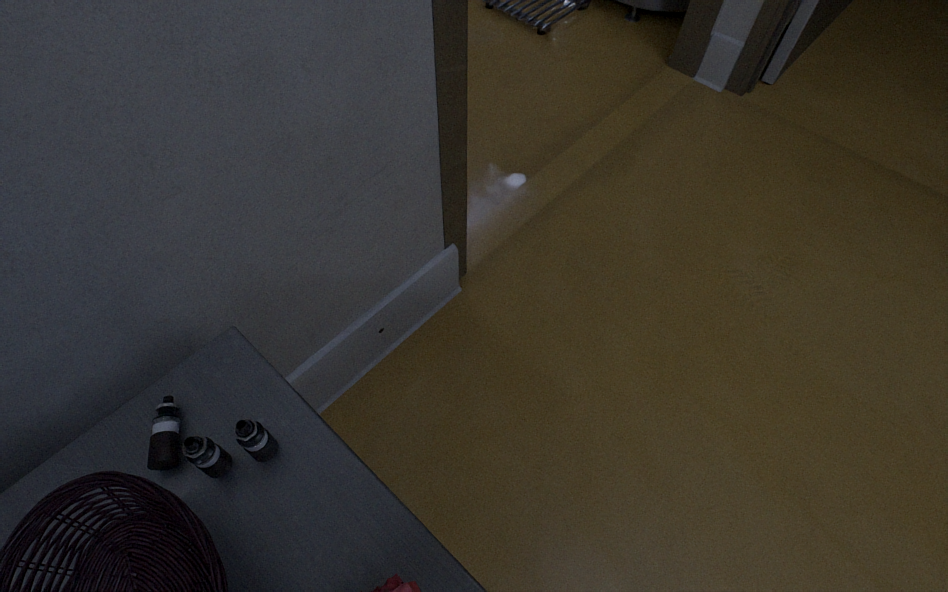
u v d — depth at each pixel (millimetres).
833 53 2018
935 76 1949
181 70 566
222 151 659
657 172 1643
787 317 1359
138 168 593
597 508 1094
